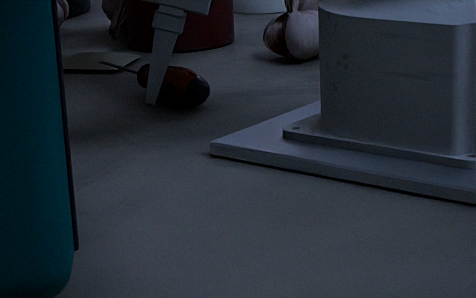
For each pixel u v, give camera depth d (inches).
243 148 24.95
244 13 44.83
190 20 37.26
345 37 24.01
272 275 18.71
